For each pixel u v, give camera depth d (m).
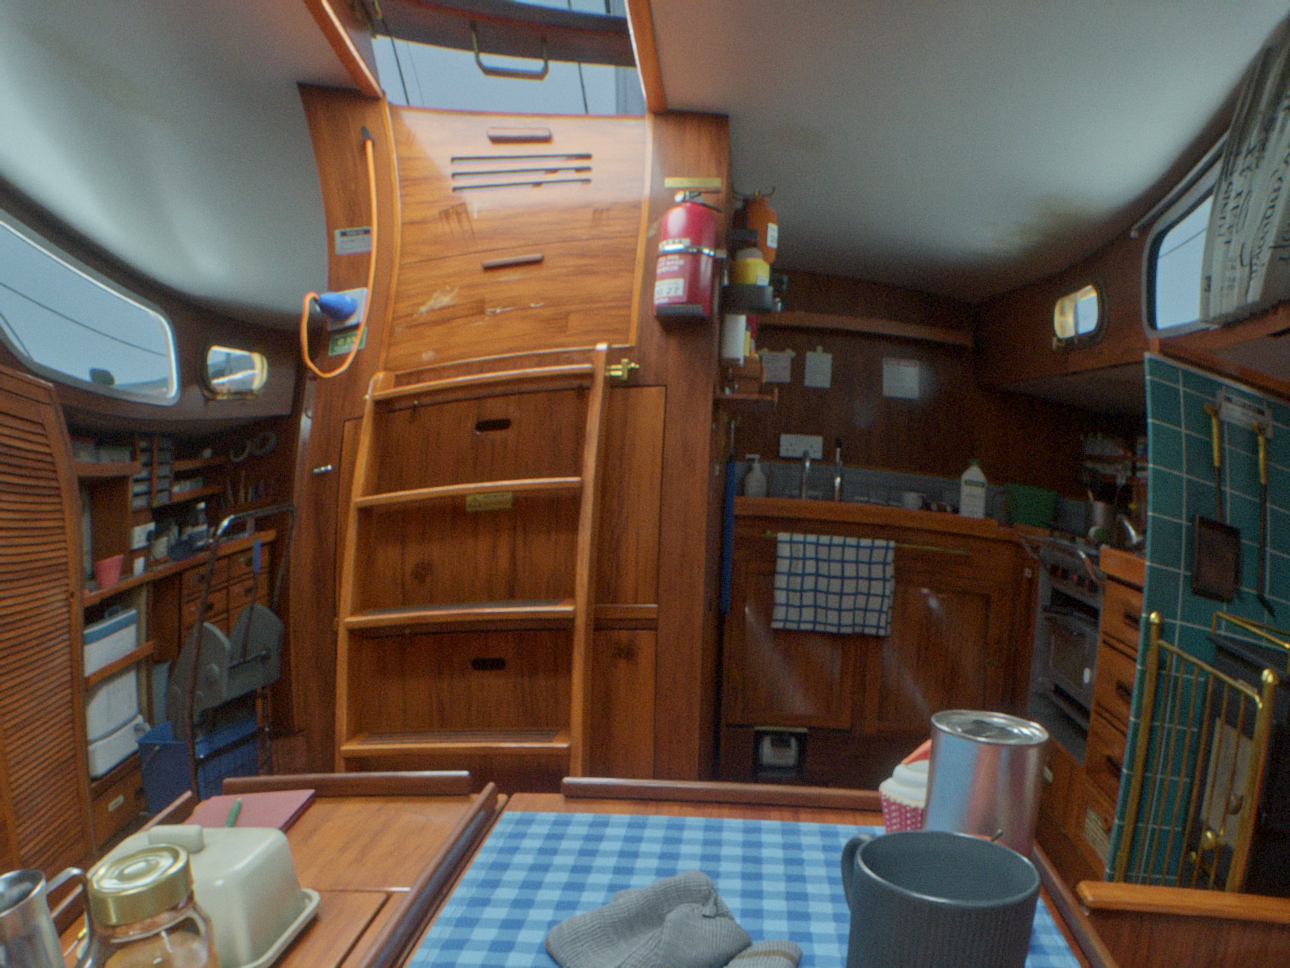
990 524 2.763
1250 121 1.061
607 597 1.913
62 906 0.536
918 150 1.392
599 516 1.830
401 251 1.471
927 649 2.995
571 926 0.515
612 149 1.378
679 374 1.677
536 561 1.873
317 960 0.524
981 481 2.755
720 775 3.202
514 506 1.814
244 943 0.494
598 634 1.952
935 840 0.467
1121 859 1.313
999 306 2.545
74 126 1.496
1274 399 0.969
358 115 1.339
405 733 1.828
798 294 2.813
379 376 1.536
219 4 1.230
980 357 2.866
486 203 1.427
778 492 3.225
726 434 2.681
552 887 0.617
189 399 2.232
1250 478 1.046
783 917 0.594
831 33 1.121
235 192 1.618
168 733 2.425
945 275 2.431
